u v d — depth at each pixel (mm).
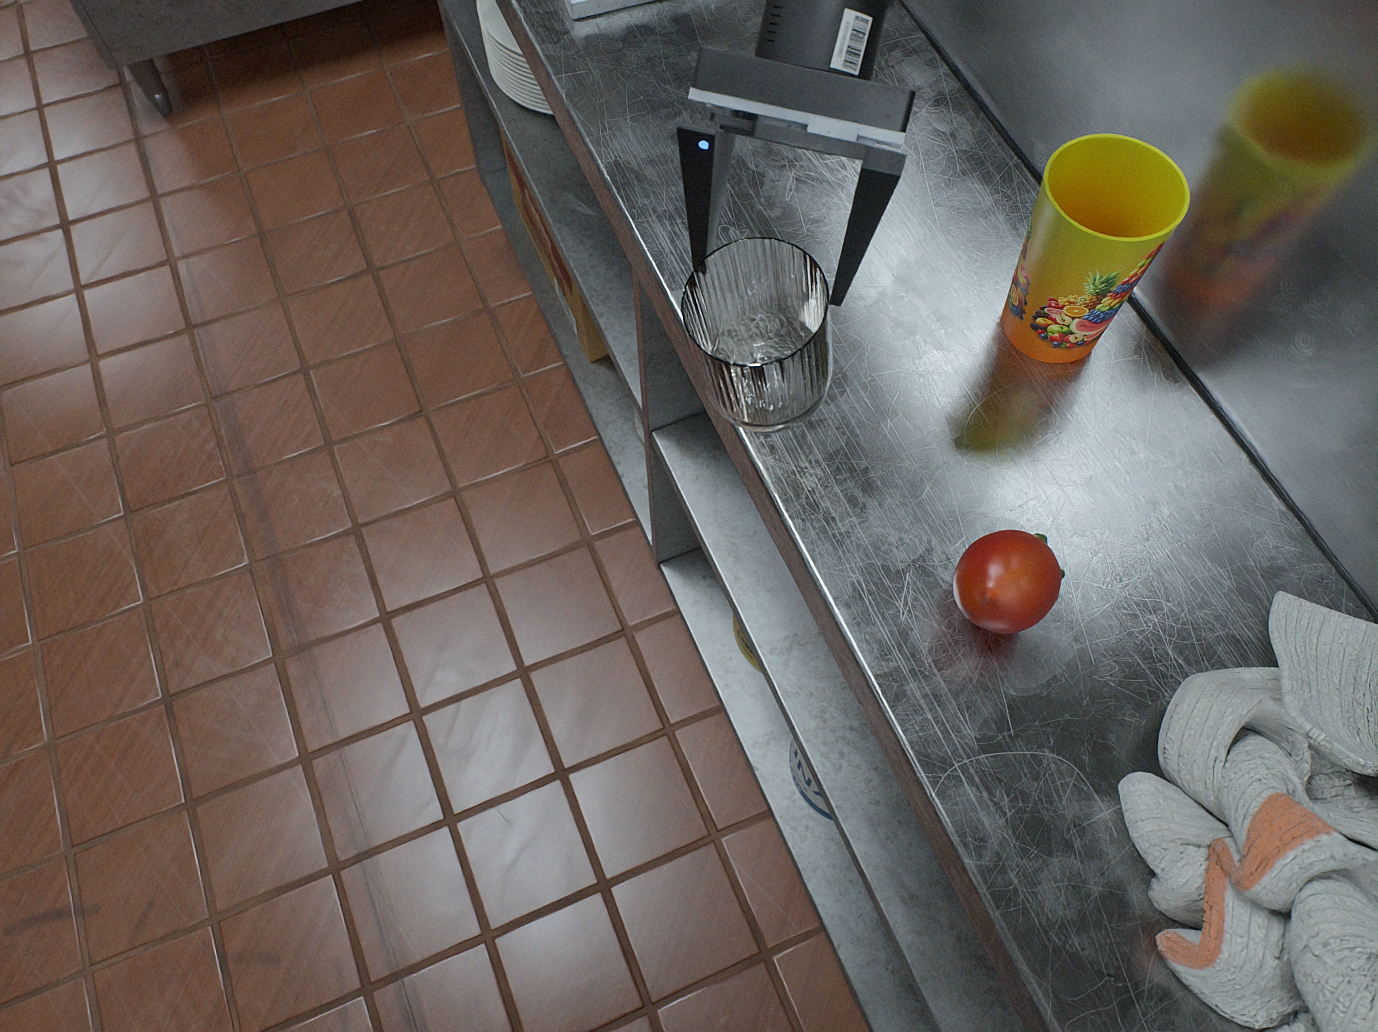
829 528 650
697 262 572
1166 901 540
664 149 792
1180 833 532
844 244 533
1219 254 639
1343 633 611
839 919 1243
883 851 952
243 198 1982
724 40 844
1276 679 595
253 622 1601
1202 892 525
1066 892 554
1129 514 653
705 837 1459
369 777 1497
